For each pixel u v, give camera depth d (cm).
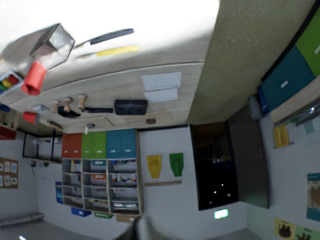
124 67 42.1
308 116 97.1
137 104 63.0
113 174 274.4
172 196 270.8
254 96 191.4
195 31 30.2
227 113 275.3
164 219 251.6
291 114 95.1
